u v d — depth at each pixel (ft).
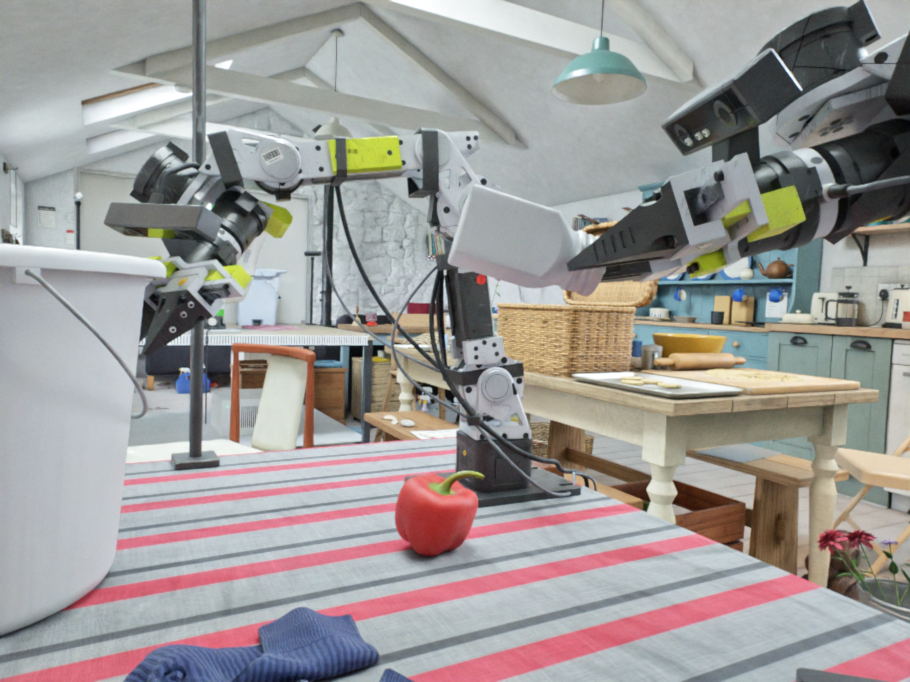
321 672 1.354
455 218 2.589
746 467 7.165
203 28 2.944
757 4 10.803
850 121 1.372
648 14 11.977
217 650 1.421
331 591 1.793
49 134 16.540
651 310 16.691
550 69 14.782
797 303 13.119
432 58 16.507
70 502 1.581
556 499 2.714
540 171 19.592
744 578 1.991
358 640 1.499
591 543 2.226
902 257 12.109
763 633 1.658
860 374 10.870
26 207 21.337
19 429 1.450
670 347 7.478
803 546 8.799
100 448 1.653
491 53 15.208
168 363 20.457
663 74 12.597
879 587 6.005
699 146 1.413
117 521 1.823
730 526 6.606
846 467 8.142
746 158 1.131
